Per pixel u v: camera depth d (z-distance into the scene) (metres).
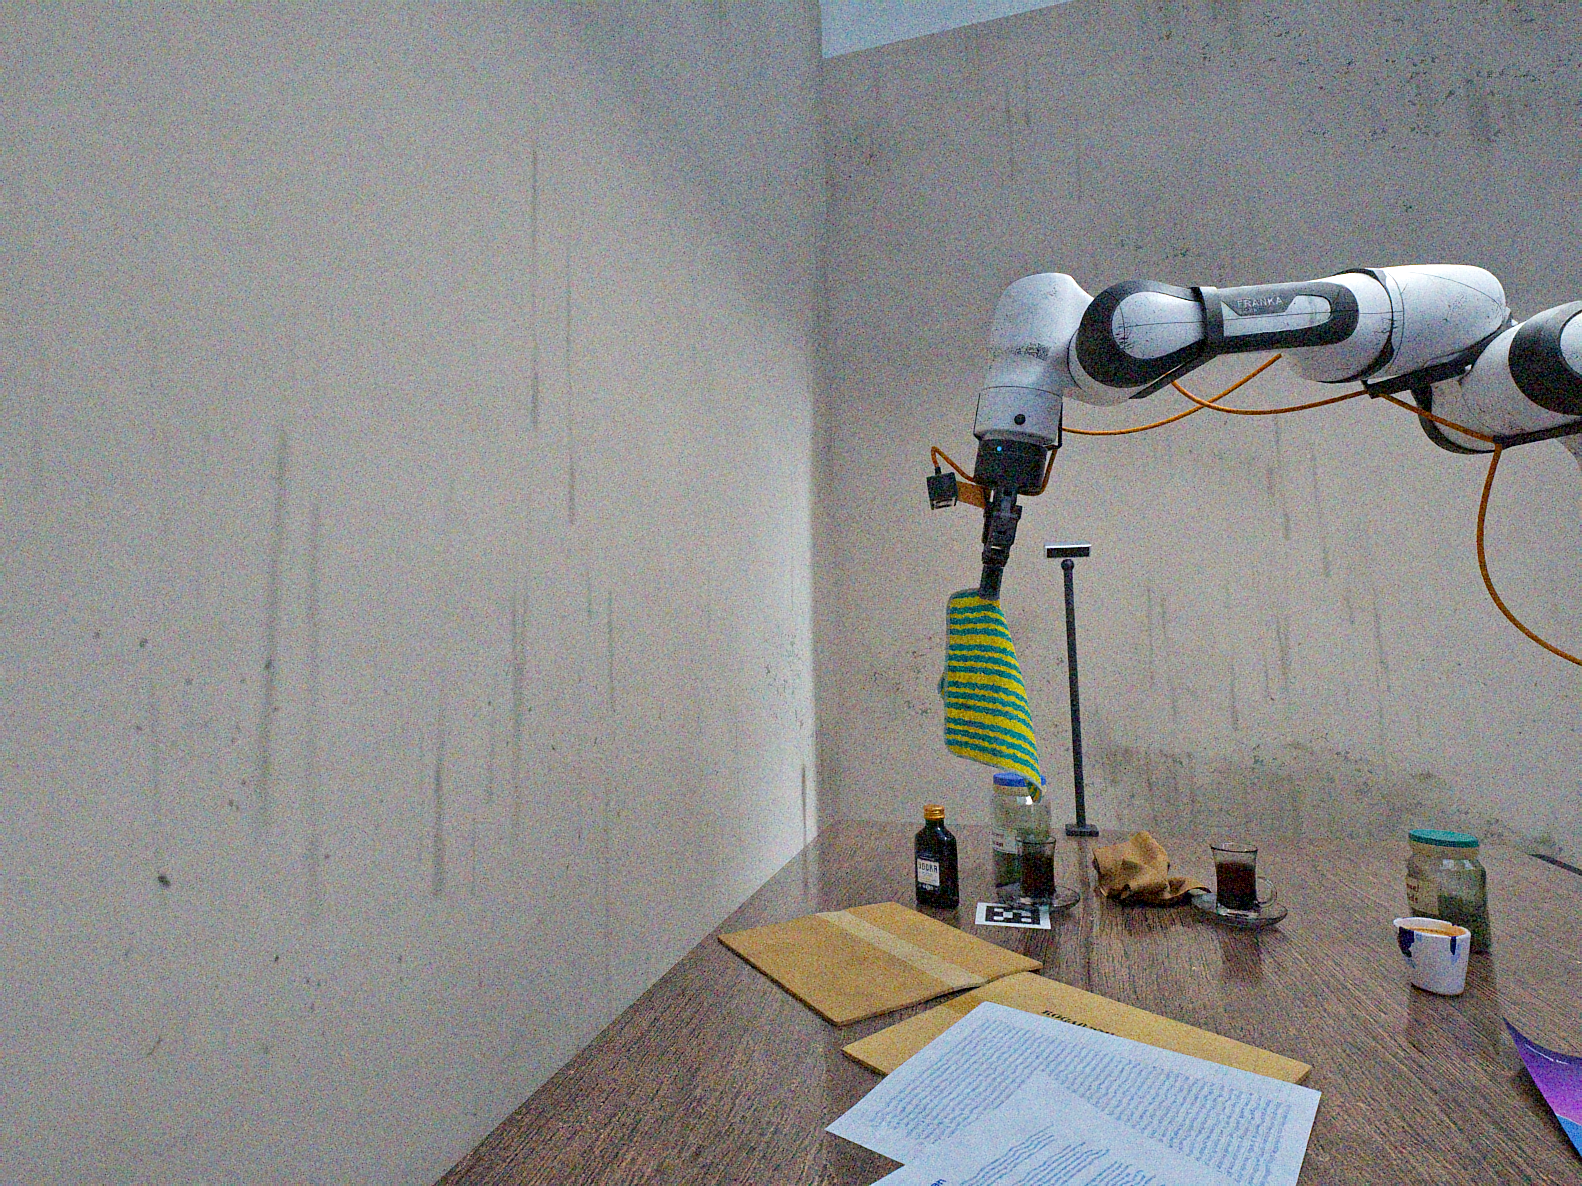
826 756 1.928
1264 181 1.896
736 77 1.508
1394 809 1.721
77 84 0.431
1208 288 0.776
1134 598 1.901
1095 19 2.040
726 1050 0.763
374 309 0.625
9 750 0.389
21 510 0.398
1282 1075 0.692
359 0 0.625
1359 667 1.761
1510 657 1.685
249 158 0.527
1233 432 1.870
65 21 0.427
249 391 0.520
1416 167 1.809
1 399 0.393
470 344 0.734
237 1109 0.490
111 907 0.429
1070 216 2.017
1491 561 1.708
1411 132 1.818
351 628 0.590
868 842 1.588
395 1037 0.612
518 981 0.758
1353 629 1.770
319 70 0.585
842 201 2.193
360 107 0.621
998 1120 0.632
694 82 1.300
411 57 0.677
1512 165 1.757
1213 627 1.849
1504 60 1.778
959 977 0.905
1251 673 1.819
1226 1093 0.665
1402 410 1.778
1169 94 1.973
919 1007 0.847
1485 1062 0.715
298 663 0.545
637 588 1.028
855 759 2.057
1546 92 1.750
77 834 0.415
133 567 0.447
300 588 0.550
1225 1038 0.759
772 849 1.503
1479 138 1.779
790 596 1.695
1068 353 0.885
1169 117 1.969
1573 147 1.728
